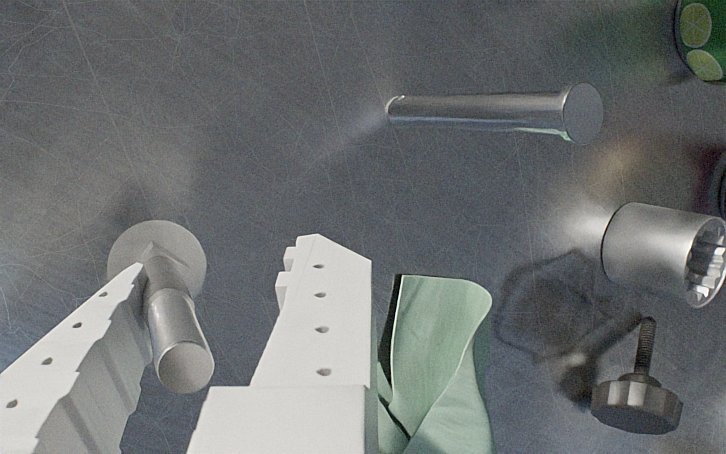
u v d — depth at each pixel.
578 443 0.298
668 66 0.279
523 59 0.229
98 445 0.080
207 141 0.175
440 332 0.230
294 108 0.187
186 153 0.173
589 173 0.260
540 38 0.232
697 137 0.303
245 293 0.190
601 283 0.279
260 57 0.178
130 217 0.168
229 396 0.058
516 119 0.144
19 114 0.148
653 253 0.246
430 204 0.219
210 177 0.178
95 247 0.164
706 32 0.253
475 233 0.233
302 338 0.081
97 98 0.157
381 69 0.199
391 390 0.227
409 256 0.219
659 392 0.257
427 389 0.230
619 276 0.270
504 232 0.240
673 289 0.240
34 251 0.156
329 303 0.089
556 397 0.279
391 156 0.208
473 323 0.237
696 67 0.270
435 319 0.227
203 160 0.176
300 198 0.194
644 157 0.280
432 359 0.231
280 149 0.187
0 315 0.154
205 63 0.171
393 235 0.214
